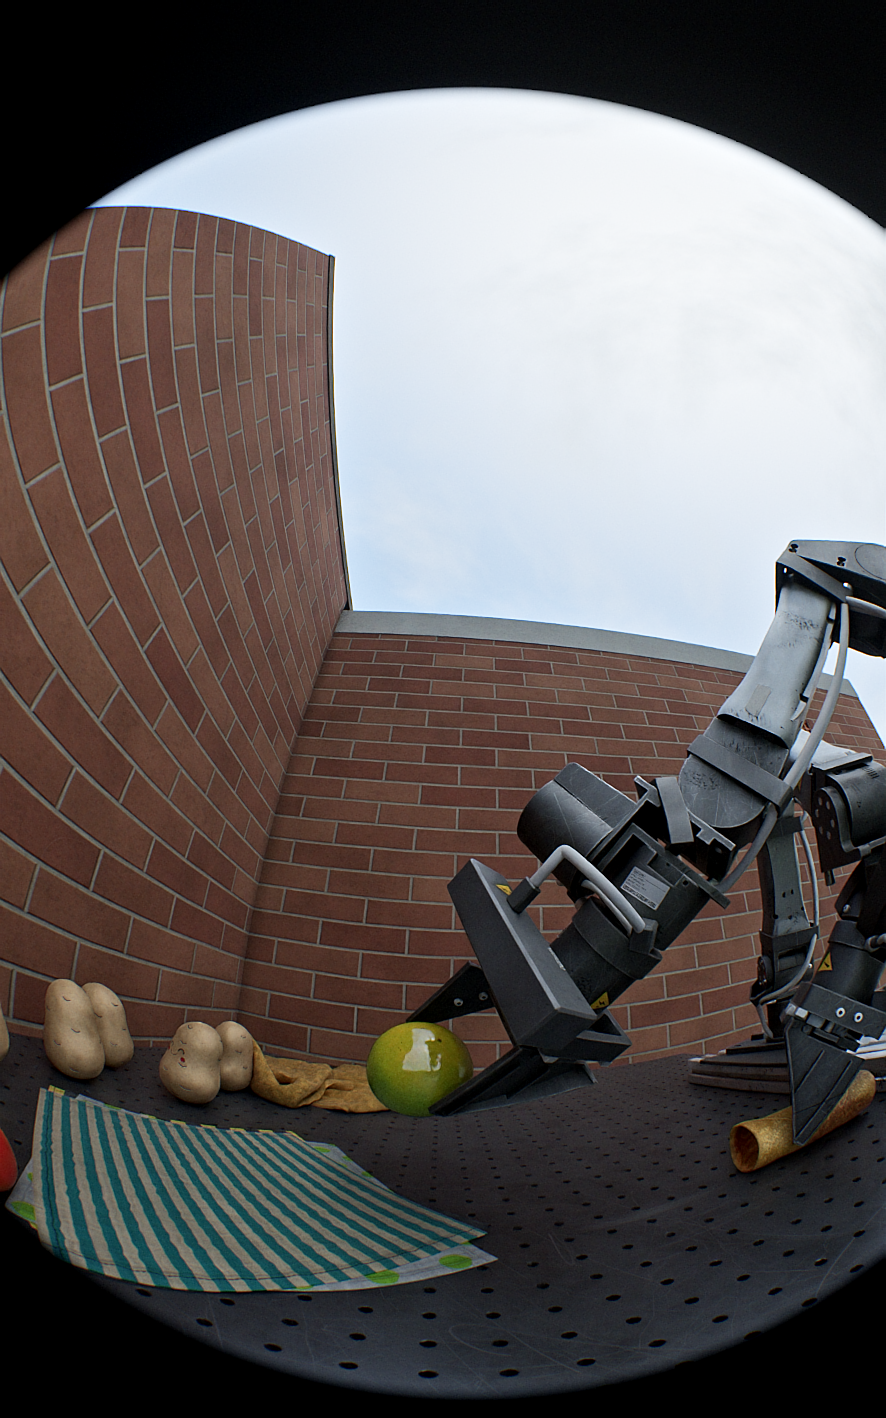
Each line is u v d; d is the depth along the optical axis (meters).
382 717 1.421
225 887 0.846
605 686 1.602
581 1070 0.202
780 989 0.351
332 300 0.751
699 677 1.705
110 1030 0.243
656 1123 0.282
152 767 0.586
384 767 1.303
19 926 0.251
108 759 0.469
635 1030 0.870
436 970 0.955
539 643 1.715
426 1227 0.116
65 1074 0.149
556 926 1.045
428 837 1.176
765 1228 0.051
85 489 0.309
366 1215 0.122
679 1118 0.279
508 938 0.184
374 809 1.214
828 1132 0.118
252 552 0.862
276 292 0.483
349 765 1.296
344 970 0.930
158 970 0.540
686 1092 0.372
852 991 0.160
